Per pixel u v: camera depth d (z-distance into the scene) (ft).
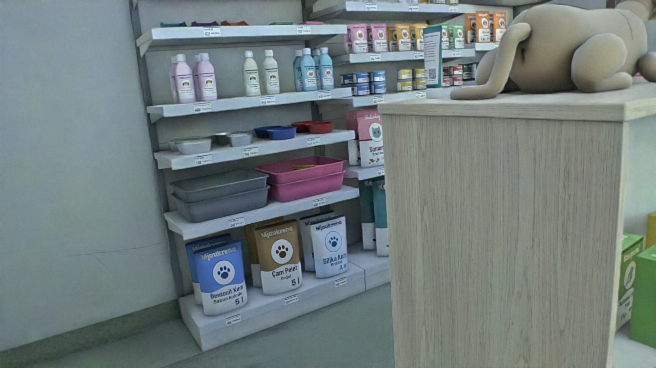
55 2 5.611
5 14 5.343
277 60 7.247
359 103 6.851
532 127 2.204
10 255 5.730
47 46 5.636
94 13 5.869
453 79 8.044
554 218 2.191
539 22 2.609
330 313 6.826
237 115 7.020
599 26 2.710
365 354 5.718
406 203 3.150
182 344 6.289
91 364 5.941
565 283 2.200
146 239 6.647
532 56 2.654
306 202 6.595
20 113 5.582
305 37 7.005
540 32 2.601
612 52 2.400
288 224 6.757
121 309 6.586
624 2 3.282
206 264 6.096
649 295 2.617
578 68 2.457
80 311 6.284
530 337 2.440
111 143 6.212
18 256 5.782
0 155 5.526
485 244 2.602
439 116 2.730
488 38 8.306
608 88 2.503
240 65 6.932
